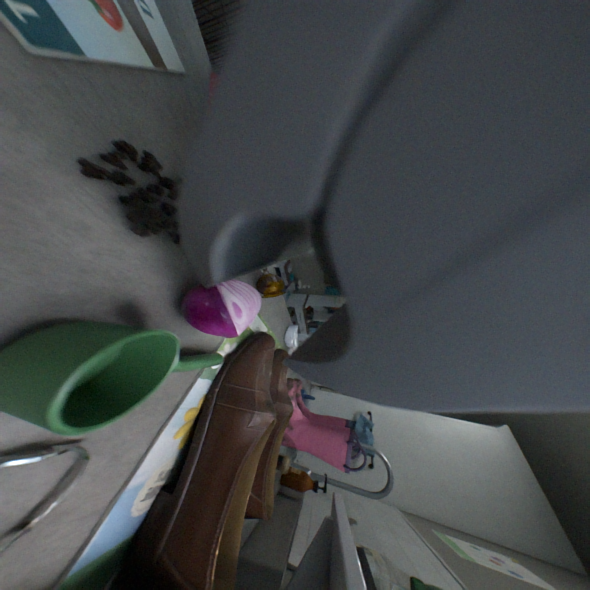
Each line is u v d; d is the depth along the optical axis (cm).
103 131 9.6
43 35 7.3
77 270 9.3
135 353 11.4
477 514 87.5
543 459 112.0
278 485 68.7
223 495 15.2
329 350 5.7
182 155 14.0
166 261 13.9
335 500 40.0
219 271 6.2
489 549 74.0
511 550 78.5
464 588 45.8
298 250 9.8
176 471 17.4
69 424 6.9
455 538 75.2
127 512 13.3
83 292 9.7
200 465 16.6
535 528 82.5
